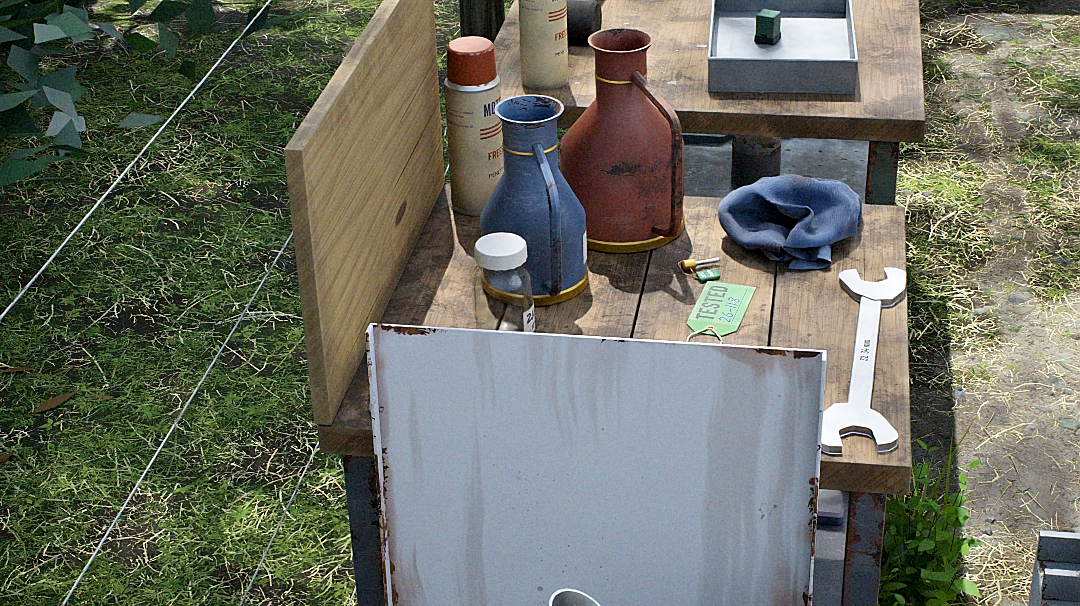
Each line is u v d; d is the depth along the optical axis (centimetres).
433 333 168.2
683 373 165.6
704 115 238.2
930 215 392.2
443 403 171.5
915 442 317.3
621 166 199.0
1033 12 495.2
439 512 177.4
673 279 198.7
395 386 171.5
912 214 392.9
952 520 271.6
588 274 199.2
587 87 245.9
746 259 202.2
